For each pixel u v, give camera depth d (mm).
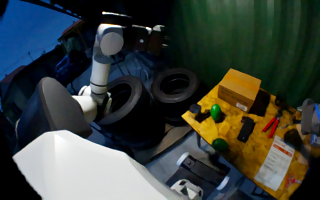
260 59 618
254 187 373
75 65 4396
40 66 3672
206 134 531
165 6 1295
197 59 1402
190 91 1005
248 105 488
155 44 375
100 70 292
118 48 258
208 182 591
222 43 906
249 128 427
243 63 790
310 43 165
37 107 59
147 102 908
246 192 377
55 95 95
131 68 3188
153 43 367
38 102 59
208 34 992
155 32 350
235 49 804
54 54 5941
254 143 363
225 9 658
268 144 308
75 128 97
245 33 633
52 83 101
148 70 2793
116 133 787
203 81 1530
